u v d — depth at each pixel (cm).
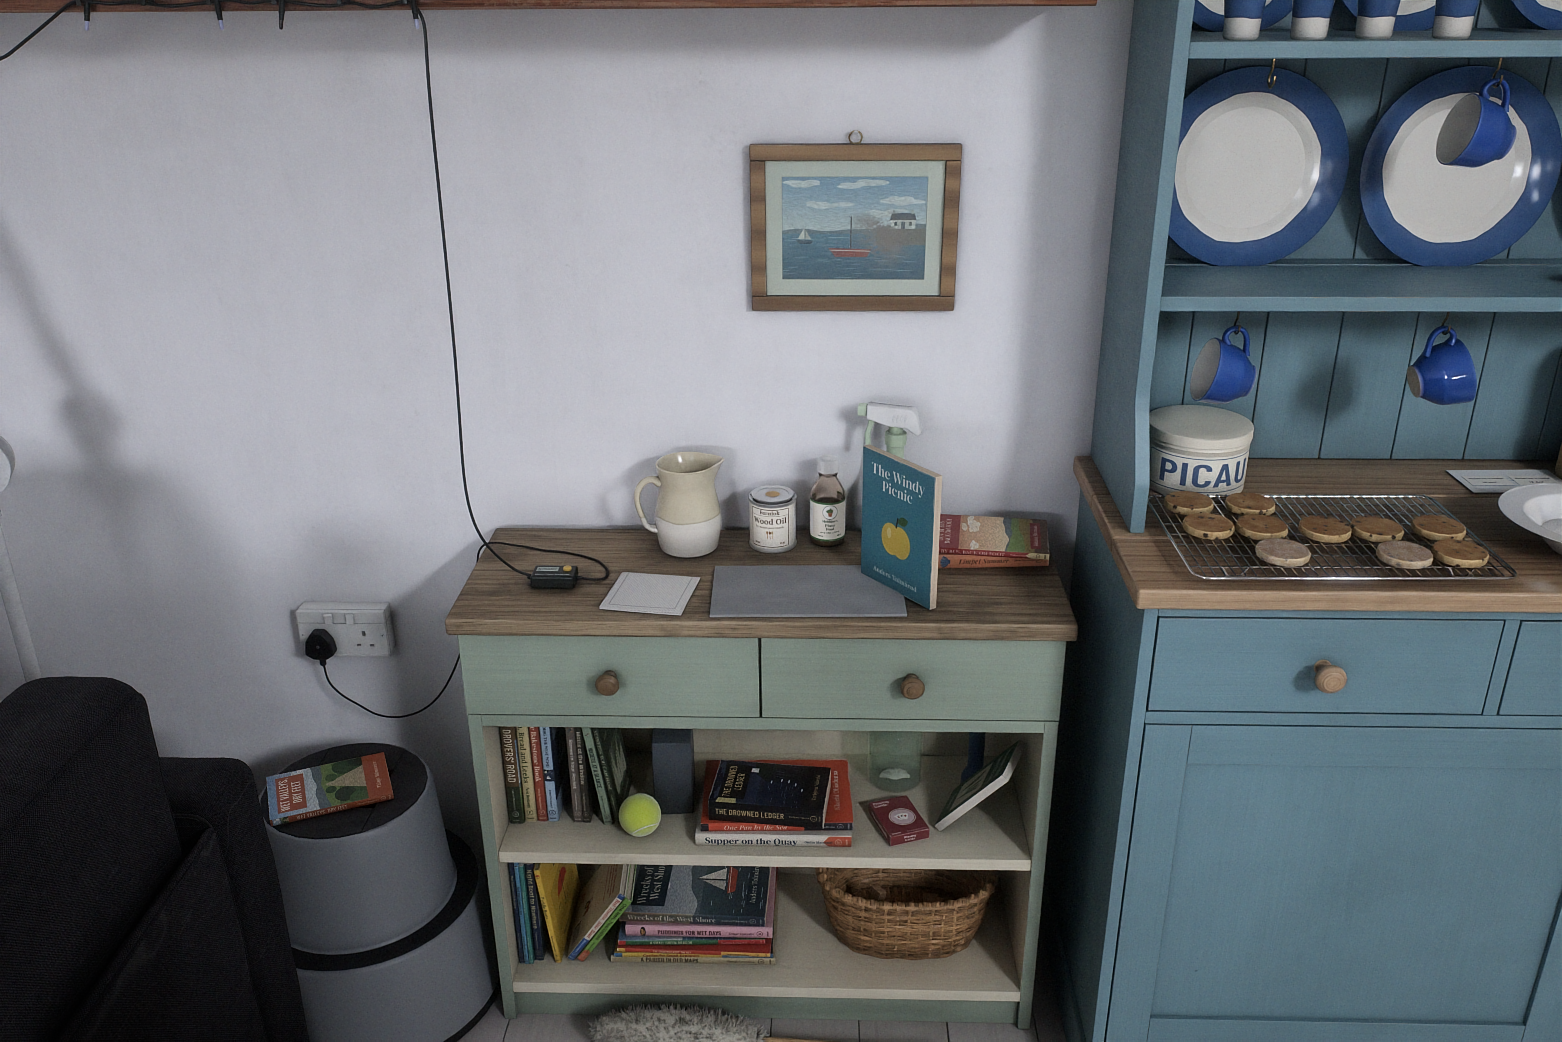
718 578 191.9
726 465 206.4
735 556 199.7
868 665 184.0
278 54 183.3
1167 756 171.8
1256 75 175.6
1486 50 154.6
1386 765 171.3
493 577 193.7
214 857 164.6
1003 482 206.0
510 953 208.9
